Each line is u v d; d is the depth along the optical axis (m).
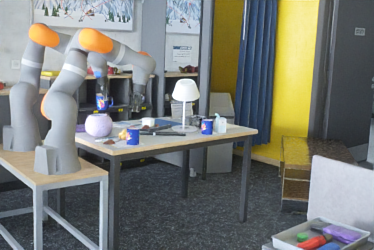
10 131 3.095
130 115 5.418
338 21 4.940
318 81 4.961
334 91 5.098
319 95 5.010
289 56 5.213
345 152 4.295
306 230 2.438
